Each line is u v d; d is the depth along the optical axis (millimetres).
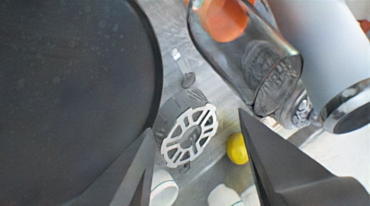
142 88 440
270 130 114
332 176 84
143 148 133
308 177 87
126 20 363
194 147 634
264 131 115
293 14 364
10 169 384
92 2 327
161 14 394
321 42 331
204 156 683
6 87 324
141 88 439
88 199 106
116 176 114
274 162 97
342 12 339
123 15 357
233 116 661
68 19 322
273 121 651
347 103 301
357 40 320
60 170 434
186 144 585
